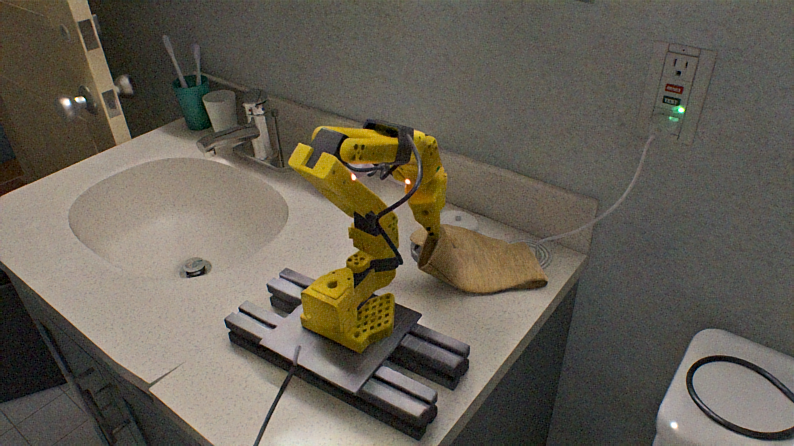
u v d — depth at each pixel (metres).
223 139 0.988
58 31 1.103
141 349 0.708
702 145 0.677
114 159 1.119
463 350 0.642
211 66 1.220
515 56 0.772
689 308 0.794
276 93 1.128
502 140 0.852
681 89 0.653
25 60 1.309
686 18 0.621
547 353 0.880
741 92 0.623
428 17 0.827
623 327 0.882
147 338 0.724
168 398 0.647
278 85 1.112
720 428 0.631
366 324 0.653
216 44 1.172
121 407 0.984
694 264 0.758
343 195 0.554
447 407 0.629
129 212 1.114
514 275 0.779
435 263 0.746
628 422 0.973
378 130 0.641
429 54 0.858
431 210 0.699
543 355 0.863
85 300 0.785
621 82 0.701
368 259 0.652
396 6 0.852
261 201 1.072
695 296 0.779
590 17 0.685
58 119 1.349
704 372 0.696
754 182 0.660
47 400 1.673
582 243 0.830
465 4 0.780
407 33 0.864
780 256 0.682
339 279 0.627
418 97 0.911
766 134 0.628
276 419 0.621
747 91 0.619
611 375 0.945
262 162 1.072
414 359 0.665
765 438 0.614
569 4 0.693
